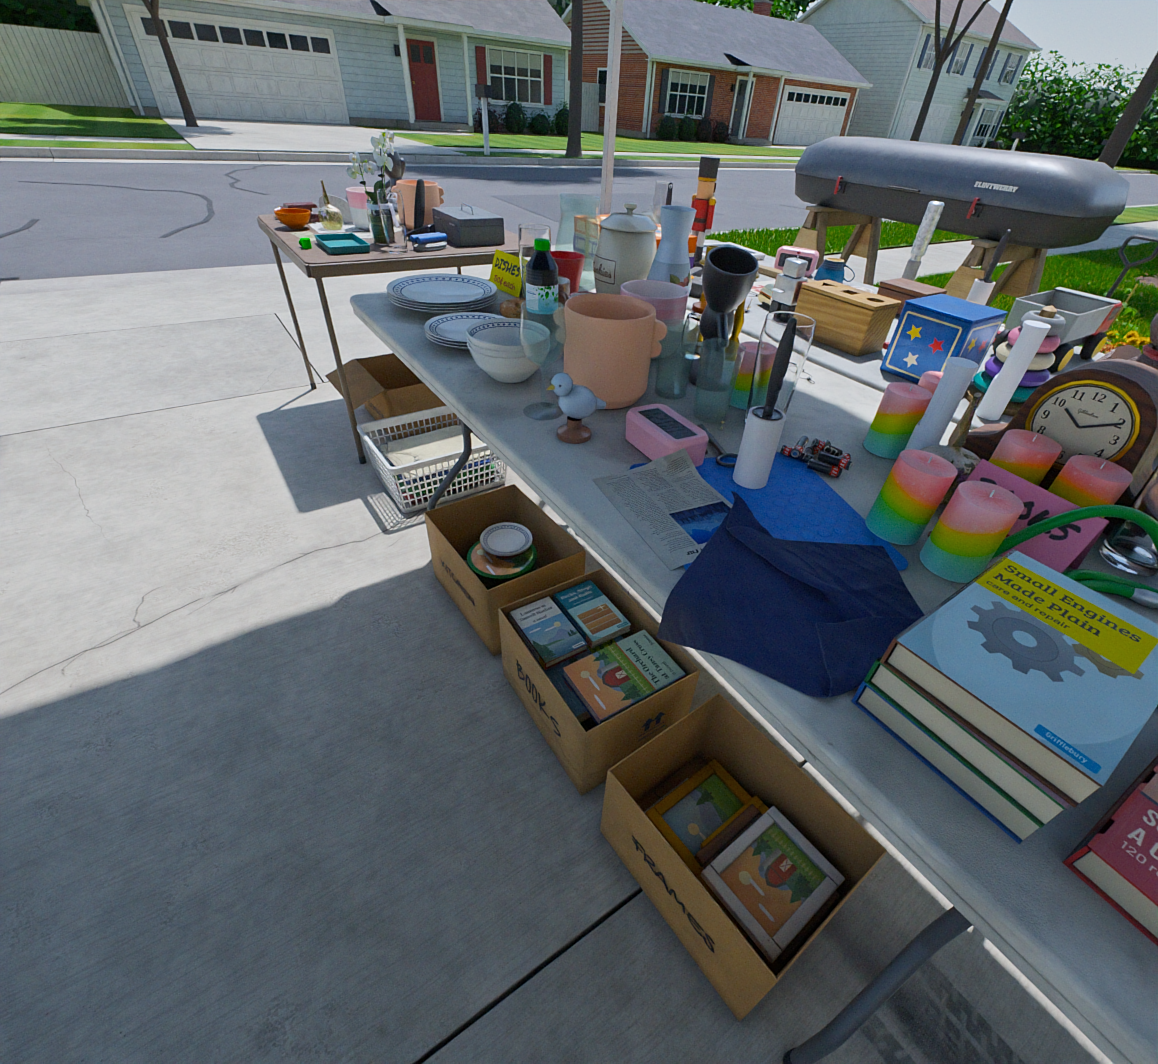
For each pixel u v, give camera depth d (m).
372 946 0.950
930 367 1.105
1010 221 2.625
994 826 0.422
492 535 1.544
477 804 1.150
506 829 1.115
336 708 1.305
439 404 2.230
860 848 0.941
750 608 0.588
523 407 0.936
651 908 1.022
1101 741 0.381
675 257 1.224
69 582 1.563
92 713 1.255
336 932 0.962
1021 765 0.394
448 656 1.445
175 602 1.531
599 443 0.854
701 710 1.103
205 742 1.218
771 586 0.614
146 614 1.491
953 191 2.757
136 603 1.519
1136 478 0.718
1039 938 0.365
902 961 0.721
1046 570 0.528
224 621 1.489
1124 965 0.356
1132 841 0.389
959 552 0.625
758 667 0.527
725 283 0.935
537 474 0.776
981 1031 0.913
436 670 1.408
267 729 1.252
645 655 1.208
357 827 1.100
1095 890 0.390
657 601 0.614
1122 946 0.364
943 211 2.832
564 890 1.036
